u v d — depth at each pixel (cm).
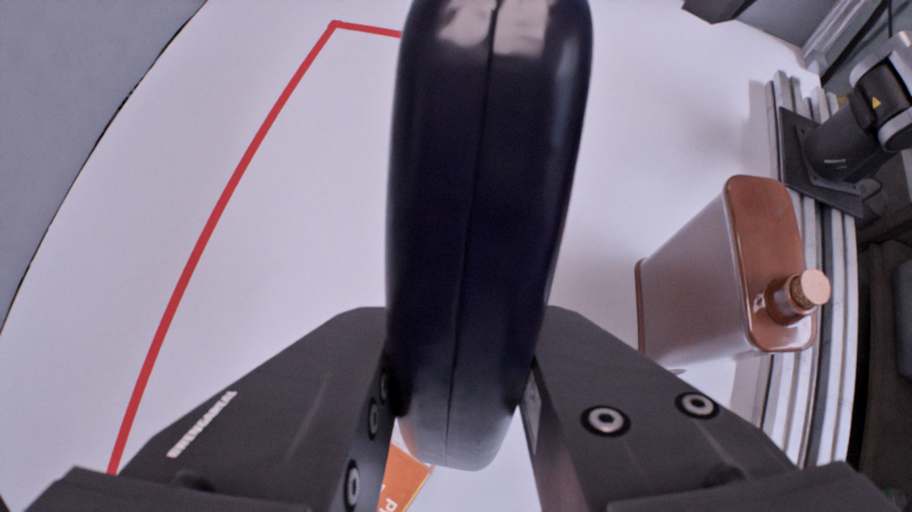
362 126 49.2
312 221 44.9
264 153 48.5
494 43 5.1
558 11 5.1
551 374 7.5
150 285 42.9
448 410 8.4
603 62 52.0
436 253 6.3
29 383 38.5
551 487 6.3
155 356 39.8
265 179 47.1
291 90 52.0
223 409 6.2
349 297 41.8
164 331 40.9
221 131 50.2
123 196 47.6
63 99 43.7
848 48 109.4
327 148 48.3
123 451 36.0
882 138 29.5
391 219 6.4
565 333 9.2
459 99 5.4
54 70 40.8
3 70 33.5
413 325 7.0
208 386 38.7
